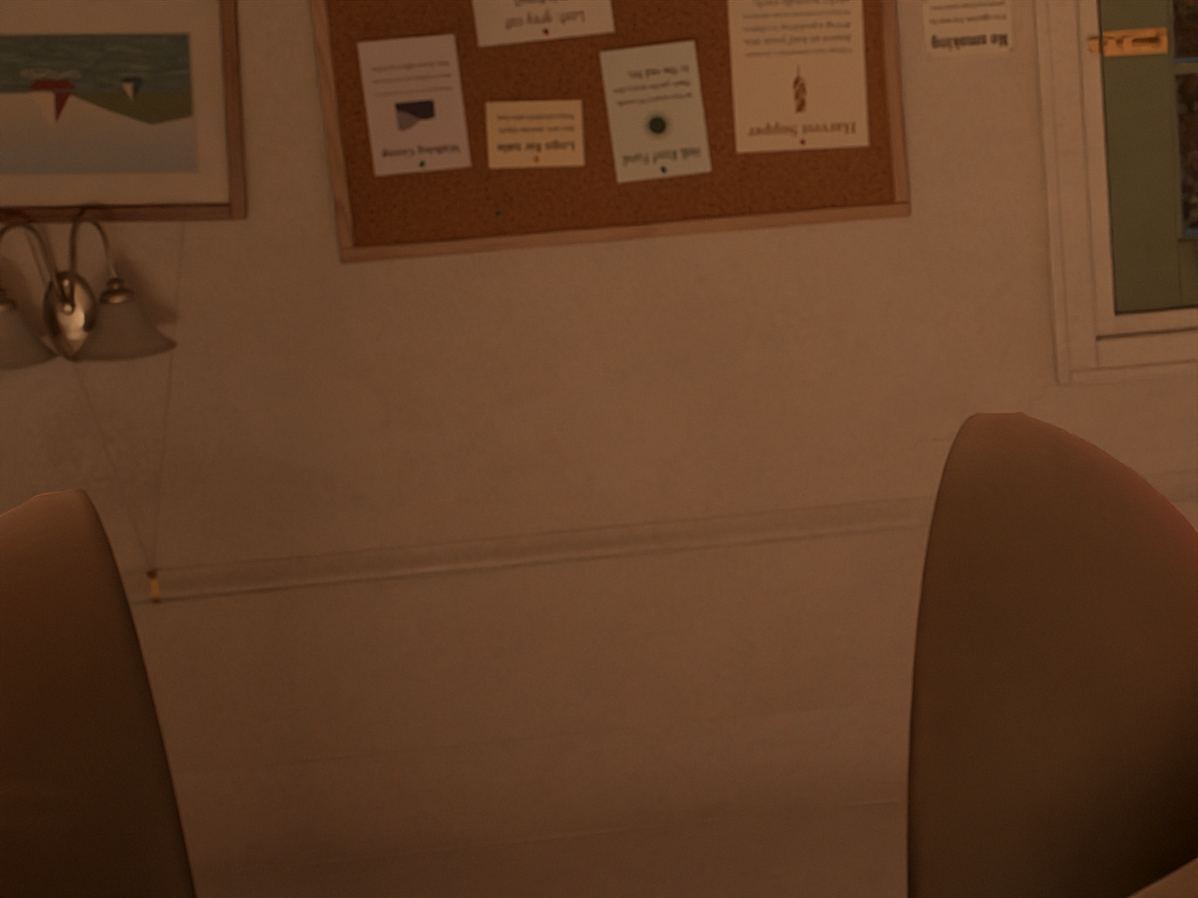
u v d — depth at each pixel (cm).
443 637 555.6
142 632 546.4
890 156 546.0
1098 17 548.8
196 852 550.8
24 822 13.1
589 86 534.4
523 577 555.3
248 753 555.0
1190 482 570.0
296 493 544.7
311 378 540.2
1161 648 14.1
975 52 544.8
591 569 557.0
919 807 13.4
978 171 550.5
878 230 550.2
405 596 552.6
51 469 536.6
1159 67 551.4
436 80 529.3
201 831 553.2
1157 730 13.9
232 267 533.2
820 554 563.3
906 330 555.6
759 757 568.6
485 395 546.0
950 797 13.4
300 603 549.7
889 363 556.6
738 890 528.0
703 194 542.3
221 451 540.7
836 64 540.1
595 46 532.8
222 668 550.3
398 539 549.8
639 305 546.5
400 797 559.1
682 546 555.9
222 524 543.9
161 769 13.1
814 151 543.6
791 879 531.4
